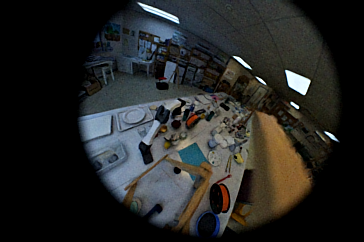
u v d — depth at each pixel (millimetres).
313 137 2197
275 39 642
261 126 80
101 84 1025
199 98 1511
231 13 626
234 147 822
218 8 620
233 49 1985
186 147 634
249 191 456
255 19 543
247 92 5487
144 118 623
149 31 1645
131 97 1362
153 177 331
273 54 973
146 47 1939
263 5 337
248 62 2387
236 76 4121
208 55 2720
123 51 1655
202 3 605
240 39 1189
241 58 2439
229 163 676
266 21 482
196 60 2965
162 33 1852
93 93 776
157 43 1859
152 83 2217
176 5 750
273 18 402
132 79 1819
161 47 1995
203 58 2971
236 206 665
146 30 1584
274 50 859
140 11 1081
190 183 406
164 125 651
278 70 1375
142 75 2272
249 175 618
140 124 560
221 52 3005
